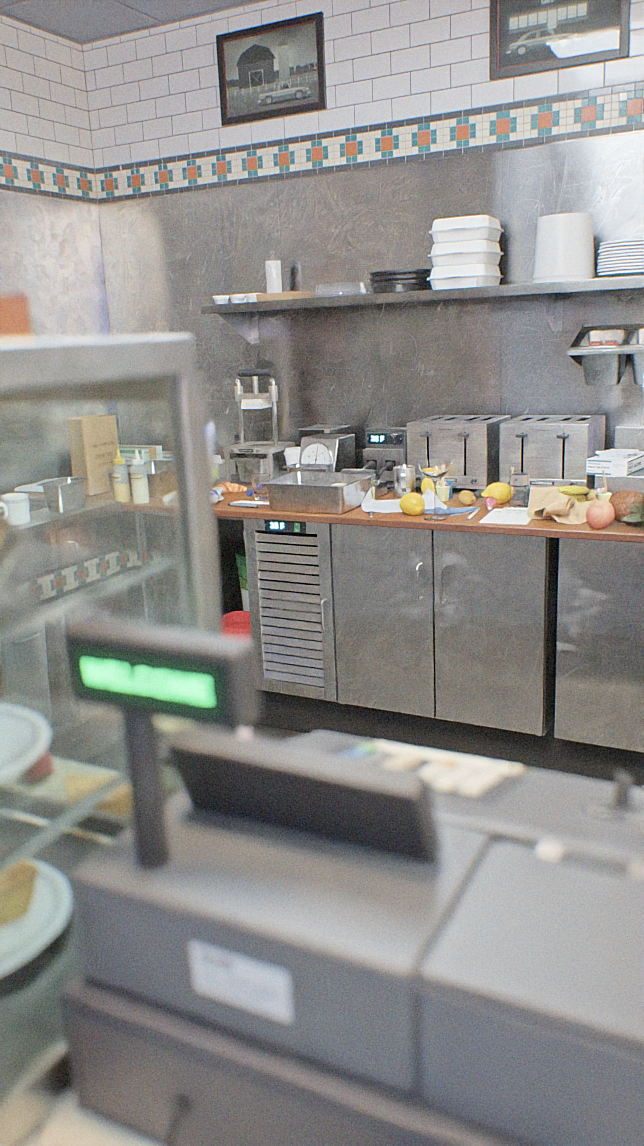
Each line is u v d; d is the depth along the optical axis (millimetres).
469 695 2905
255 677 557
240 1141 585
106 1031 621
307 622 3146
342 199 3564
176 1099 602
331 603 3066
